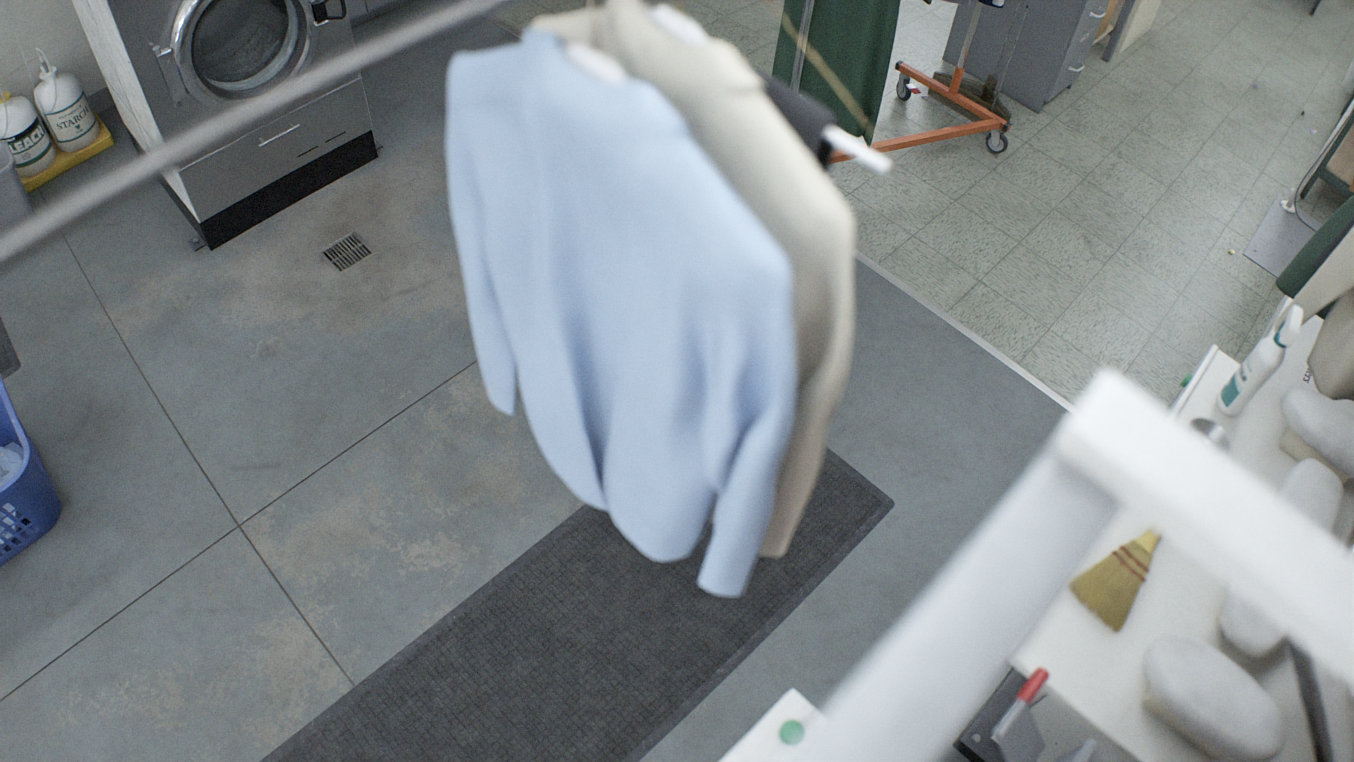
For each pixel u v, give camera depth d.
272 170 2.926
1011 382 2.766
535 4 4.054
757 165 0.777
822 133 0.843
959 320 2.920
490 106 0.857
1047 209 3.319
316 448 2.476
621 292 0.961
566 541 2.340
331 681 2.059
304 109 2.873
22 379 2.553
